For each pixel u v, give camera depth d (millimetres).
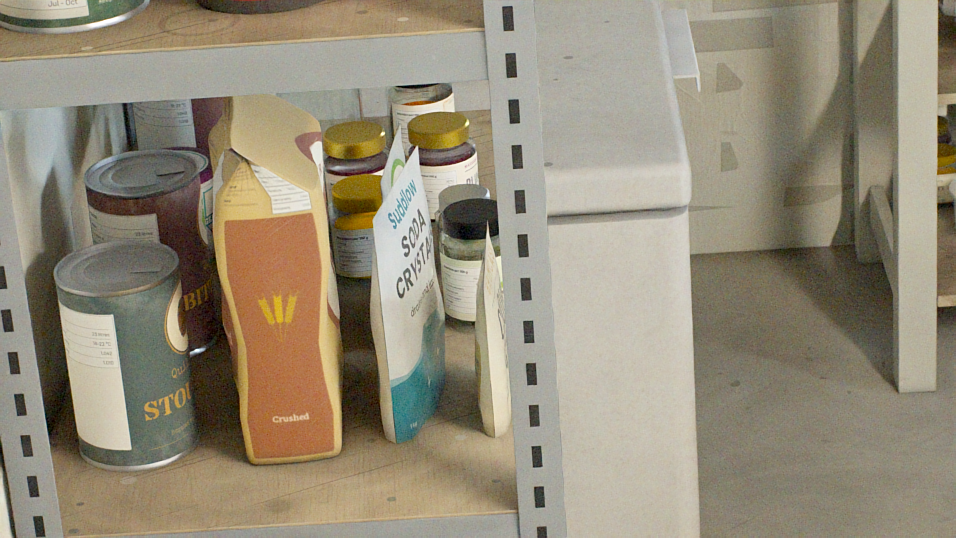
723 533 4062
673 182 3168
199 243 2556
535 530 2288
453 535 2293
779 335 4628
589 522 3359
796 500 4134
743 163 4864
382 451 2391
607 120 3296
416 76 2119
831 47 4772
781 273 4844
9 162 2385
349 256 2676
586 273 3217
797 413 4379
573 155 3206
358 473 2359
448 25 2115
